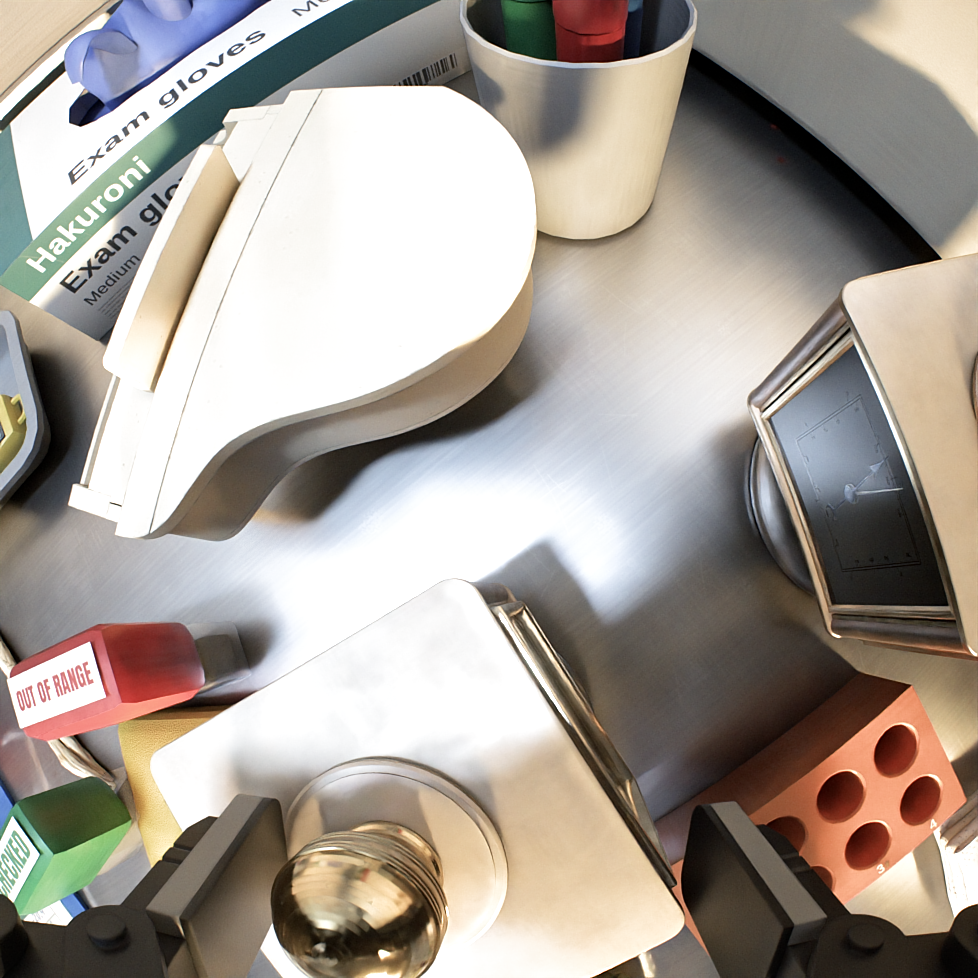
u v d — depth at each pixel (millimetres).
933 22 98
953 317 93
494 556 191
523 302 140
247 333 123
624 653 182
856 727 140
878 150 159
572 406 195
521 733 93
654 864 89
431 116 127
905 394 92
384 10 171
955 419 90
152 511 119
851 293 96
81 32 189
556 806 90
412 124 127
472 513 194
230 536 155
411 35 189
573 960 85
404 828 88
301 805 92
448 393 142
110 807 154
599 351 197
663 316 196
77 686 124
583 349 198
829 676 171
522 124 146
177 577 204
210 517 138
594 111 133
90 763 194
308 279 123
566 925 86
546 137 147
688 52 123
